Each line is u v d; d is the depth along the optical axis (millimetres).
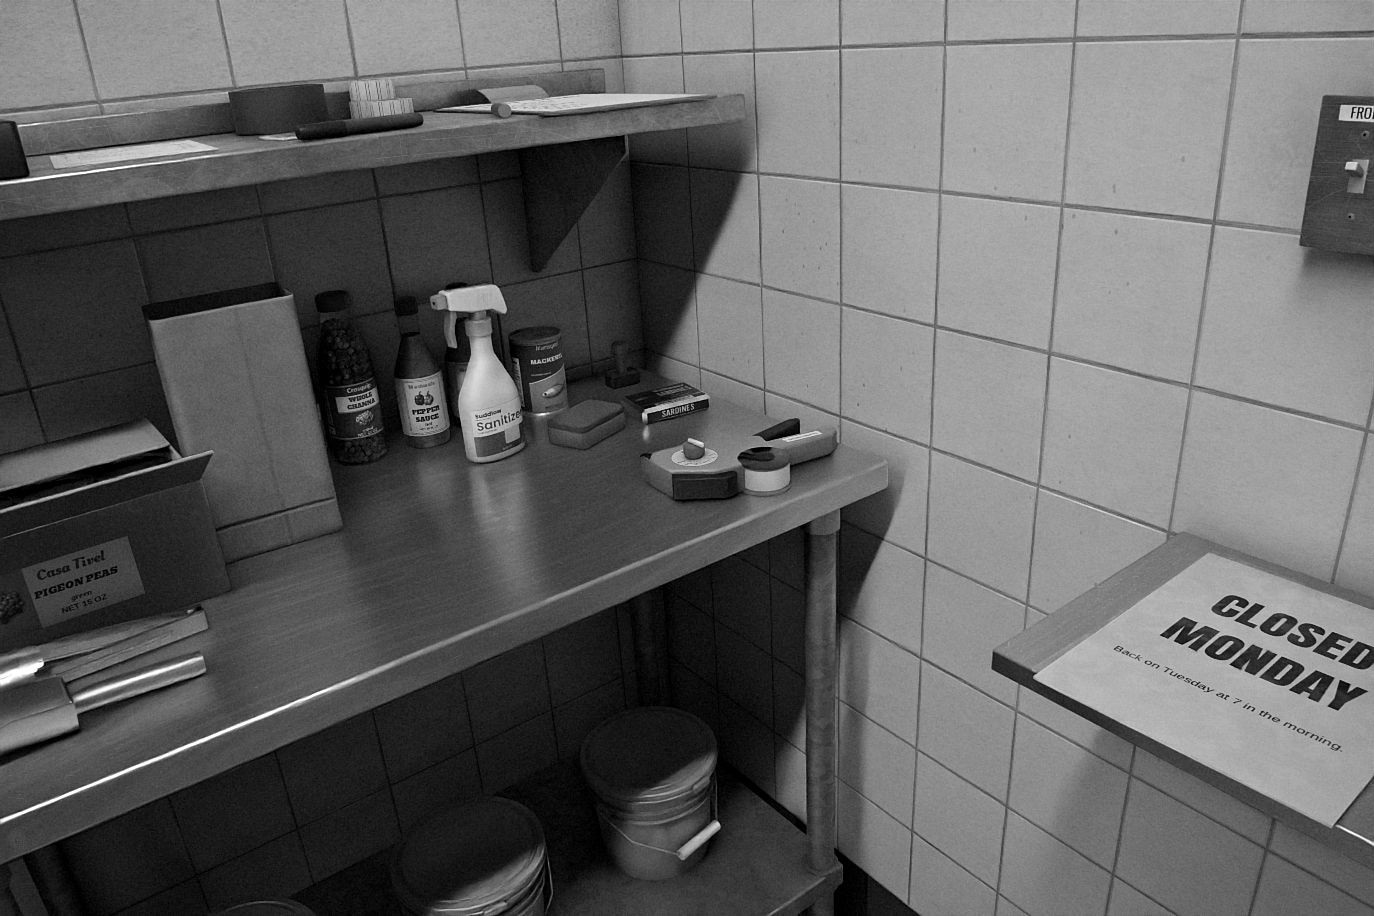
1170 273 890
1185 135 843
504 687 1671
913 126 1075
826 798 1395
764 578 1553
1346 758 641
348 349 1227
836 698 1489
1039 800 1208
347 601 961
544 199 1387
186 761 769
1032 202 984
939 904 1427
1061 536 1071
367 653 875
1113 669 748
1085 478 1026
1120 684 731
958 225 1065
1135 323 932
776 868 1465
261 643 899
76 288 1126
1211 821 1015
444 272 1396
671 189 1461
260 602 968
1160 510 965
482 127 1026
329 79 1229
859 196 1168
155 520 928
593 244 1531
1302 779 626
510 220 1435
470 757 1670
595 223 1522
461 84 1319
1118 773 1097
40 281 1101
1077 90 911
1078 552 1059
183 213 1172
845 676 1456
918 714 1347
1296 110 766
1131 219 905
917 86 1056
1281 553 878
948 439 1164
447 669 895
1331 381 803
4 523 791
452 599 953
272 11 1167
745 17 1235
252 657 878
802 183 1238
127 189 846
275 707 808
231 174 893
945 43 1012
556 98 1304
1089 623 816
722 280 1425
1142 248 905
